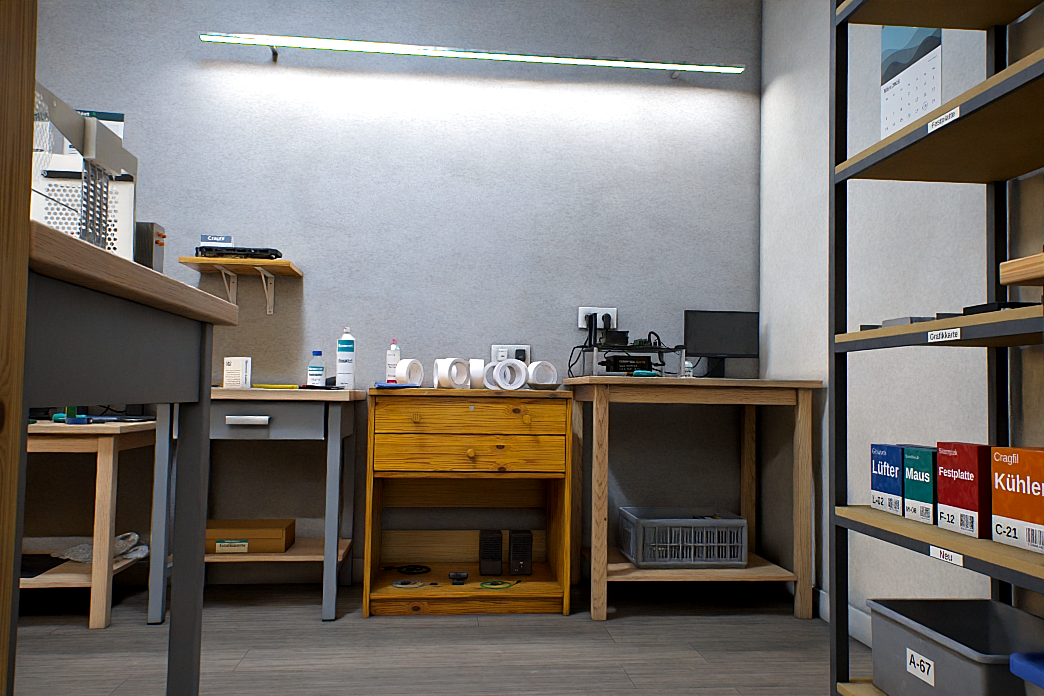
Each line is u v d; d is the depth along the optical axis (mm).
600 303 3342
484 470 2748
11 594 692
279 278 3214
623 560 2989
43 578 2593
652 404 3346
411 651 2350
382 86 3290
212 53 3227
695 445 3356
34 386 798
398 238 3269
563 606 2760
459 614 2746
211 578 3125
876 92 2529
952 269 2132
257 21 3250
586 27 3388
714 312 3278
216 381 3172
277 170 3232
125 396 1024
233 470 3164
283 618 2673
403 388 2721
